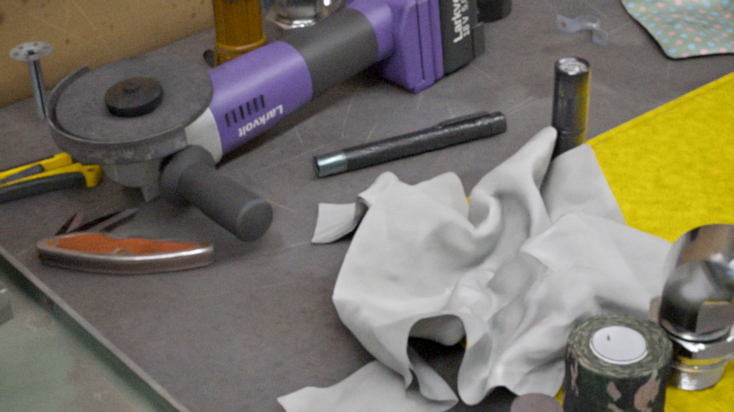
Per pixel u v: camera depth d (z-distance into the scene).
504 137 1.014
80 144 0.880
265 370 0.787
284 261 0.882
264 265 0.879
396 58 1.058
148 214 0.937
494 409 0.751
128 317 0.835
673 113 1.029
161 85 0.923
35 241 0.912
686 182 0.942
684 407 0.741
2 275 0.742
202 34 1.189
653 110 1.034
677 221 0.900
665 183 0.942
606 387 0.694
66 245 0.882
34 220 0.935
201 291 0.856
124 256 0.868
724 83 1.069
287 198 0.949
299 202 0.944
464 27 1.083
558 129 0.870
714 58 1.116
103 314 0.839
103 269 0.874
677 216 0.905
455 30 1.076
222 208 0.866
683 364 0.734
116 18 1.132
